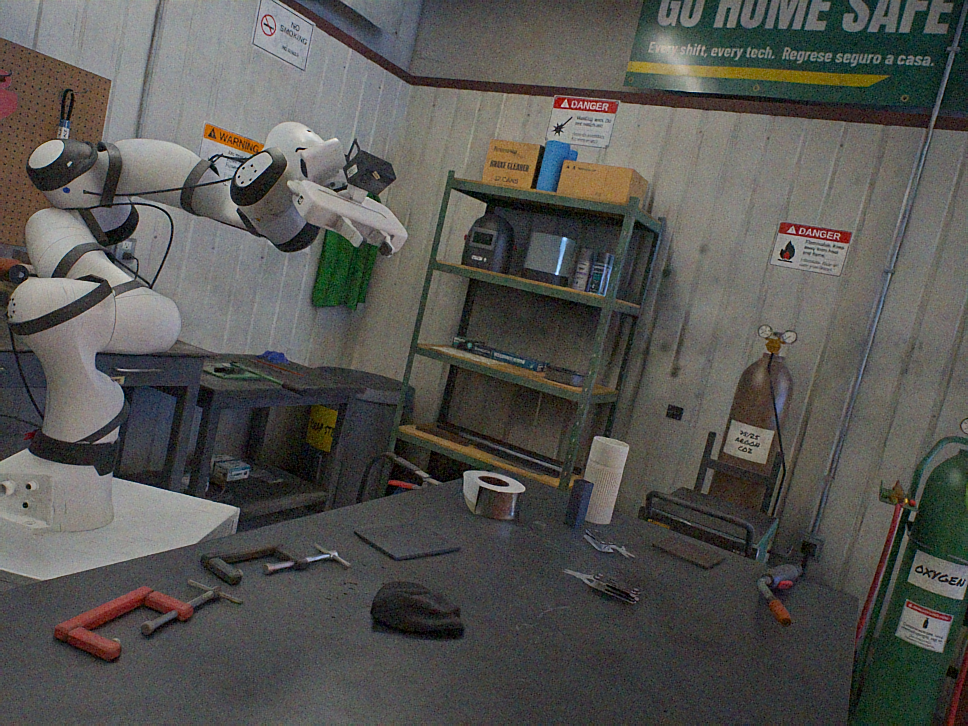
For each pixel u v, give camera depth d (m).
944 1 2.986
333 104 3.758
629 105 3.616
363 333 4.391
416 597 0.974
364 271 4.166
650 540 1.586
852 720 2.847
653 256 3.481
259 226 1.248
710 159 3.426
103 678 0.716
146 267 3.073
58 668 0.715
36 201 2.604
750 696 0.984
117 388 1.193
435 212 4.148
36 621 0.784
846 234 3.148
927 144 2.989
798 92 3.242
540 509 1.629
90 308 1.118
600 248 3.677
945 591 2.564
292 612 0.927
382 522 1.321
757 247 3.321
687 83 3.473
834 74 3.171
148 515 1.289
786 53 3.268
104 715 0.665
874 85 3.100
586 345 3.715
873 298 3.097
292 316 3.887
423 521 1.376
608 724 0.839
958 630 2.600
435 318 4.138
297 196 1.086
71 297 1.101
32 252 1.243
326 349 4.203
